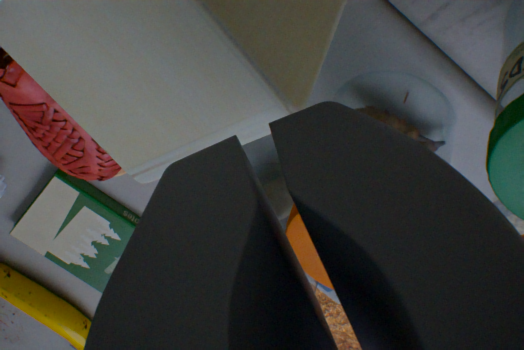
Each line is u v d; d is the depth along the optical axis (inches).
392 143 4.61
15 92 18.38
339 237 4.25
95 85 8.04
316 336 5.49
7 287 28.52
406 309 3.55
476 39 15.55
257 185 5.41
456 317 3.41
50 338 32.76
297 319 5.12
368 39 16.45
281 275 4.92
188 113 7.84
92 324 4.36
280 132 5.26
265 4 7.54
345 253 4.37
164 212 5.01
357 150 4.70
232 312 4.03
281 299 4.86
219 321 3.94
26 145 23.46
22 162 24.17
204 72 7.36
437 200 4.01
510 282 3.44
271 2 7.63
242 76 7.22
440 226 3.85
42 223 25.50
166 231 4.81
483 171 17.95
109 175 21.29
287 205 19.46
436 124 17.44
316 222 4.49
